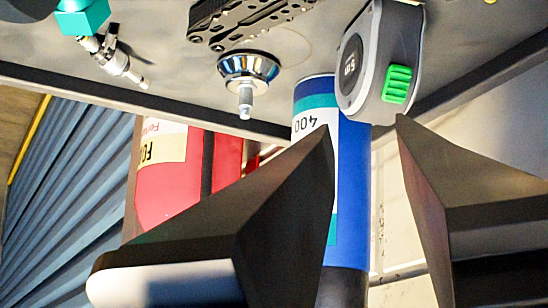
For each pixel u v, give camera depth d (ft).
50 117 9.163
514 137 1.864
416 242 2.181
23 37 1.741
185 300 0.403
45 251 7.549
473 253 0.360
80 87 1.956
